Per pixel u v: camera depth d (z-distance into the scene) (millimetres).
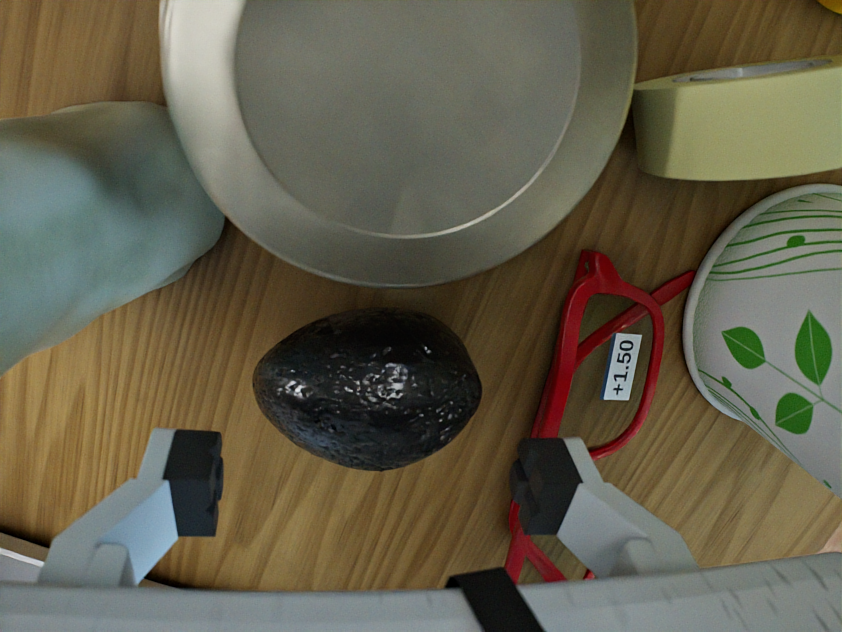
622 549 122
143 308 173
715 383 167
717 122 109
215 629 79
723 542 211
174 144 140
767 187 160
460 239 115
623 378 165
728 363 155
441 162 106
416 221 112
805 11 142
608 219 164
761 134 105
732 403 162
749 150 107
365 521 204
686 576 99
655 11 143
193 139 98
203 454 120
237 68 92
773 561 105
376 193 108
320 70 95
